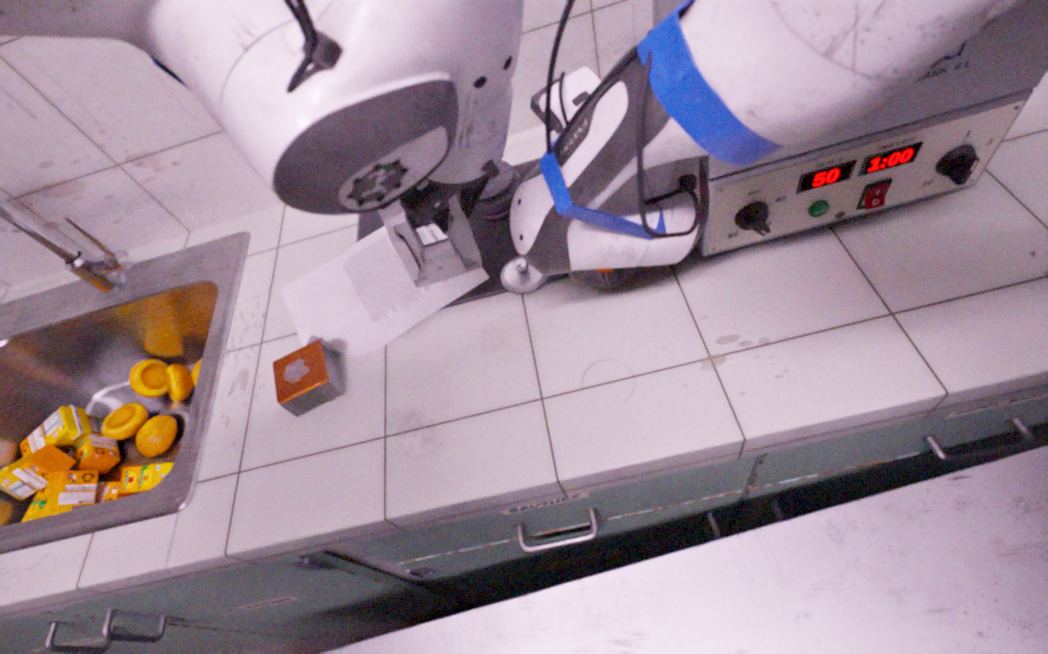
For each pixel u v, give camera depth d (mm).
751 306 623
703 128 297
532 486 568
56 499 814
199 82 264
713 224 611
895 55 231
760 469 663
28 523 698
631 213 452
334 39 234
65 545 668
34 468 852
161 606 795
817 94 259
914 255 609
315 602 933
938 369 533
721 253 674
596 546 891
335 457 644
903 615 460
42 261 998
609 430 580
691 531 902
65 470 881
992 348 532
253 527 619
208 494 659
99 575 632
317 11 240
